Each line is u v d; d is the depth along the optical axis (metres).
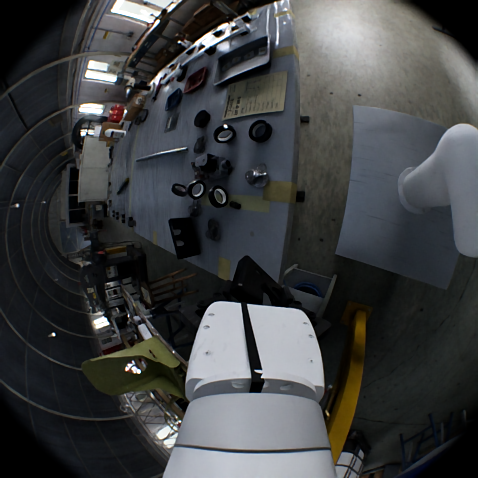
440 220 0.235
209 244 0.537
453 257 0.210
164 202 0.688
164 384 0.927
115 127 1.198
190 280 1.963
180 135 0.576
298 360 0.085
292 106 0.313
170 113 0.617
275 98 0.330
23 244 3.315
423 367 0.514
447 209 0.215
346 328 0.956
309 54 0.737
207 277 1.751
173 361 0.797
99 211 2.428
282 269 0.413
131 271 3.021
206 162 0.397
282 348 0.096
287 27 0.228
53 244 9.151
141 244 2.890
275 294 0.241
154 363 0.965
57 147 3.519
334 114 0.810
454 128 0.053
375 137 0.314
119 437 1.499
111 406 2.556
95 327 6.568
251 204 0.424
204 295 1.837
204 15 0.789
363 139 0.338
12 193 1.737
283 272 0.425
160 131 0.680
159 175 0.701
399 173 0.296
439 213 0.235
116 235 4.444
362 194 0.374
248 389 0.062
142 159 0.807
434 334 0.514
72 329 4.682
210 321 0.124
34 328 2.210
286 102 0.318
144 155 0.812
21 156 1.411
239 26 0.314
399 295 0.724
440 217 0.234
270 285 0.241
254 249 0.437
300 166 1.031
